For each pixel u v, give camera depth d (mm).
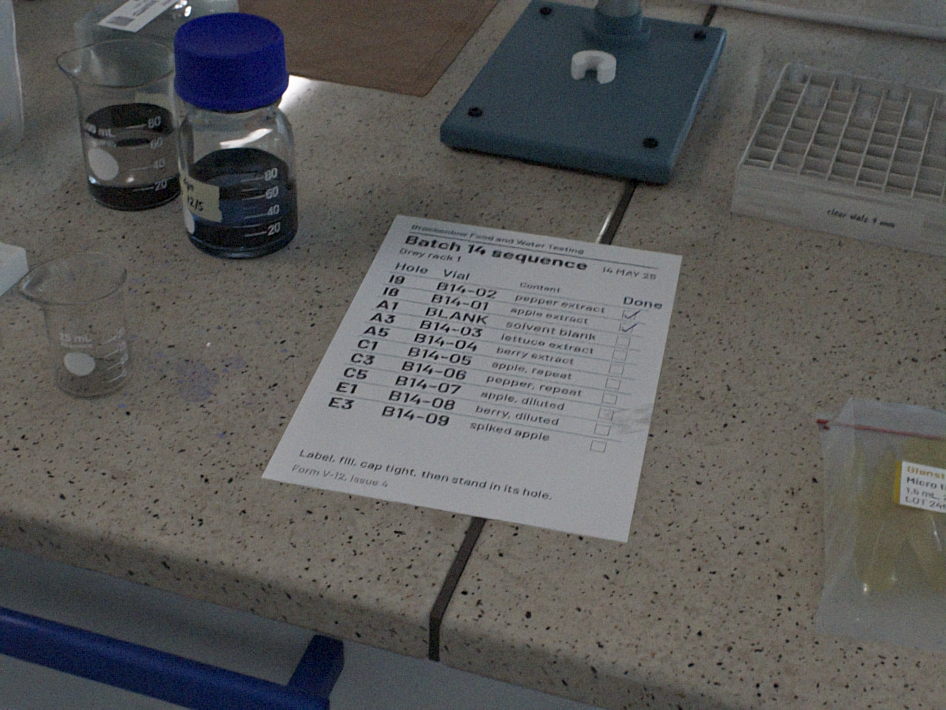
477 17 947
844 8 981
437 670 593
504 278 698
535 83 836
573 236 732
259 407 612
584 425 609
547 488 576
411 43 911
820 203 735
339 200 753
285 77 674
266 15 938
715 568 543
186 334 653
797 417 619
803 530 562
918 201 716
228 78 650
